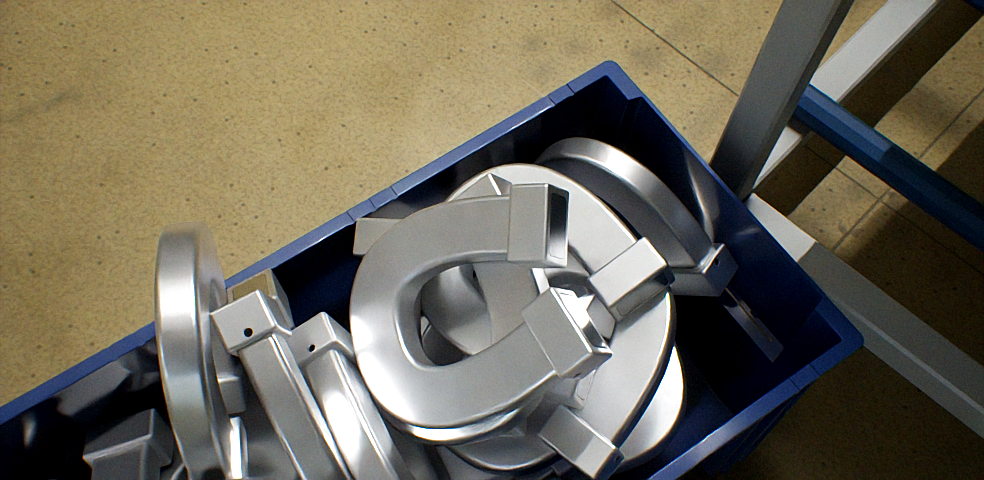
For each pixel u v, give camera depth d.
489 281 0.550
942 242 0.807
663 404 0.650
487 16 0.875
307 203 0.795
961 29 0.889
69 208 0.784
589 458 0.551
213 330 0.552
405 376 0.542
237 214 0.788
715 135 0.837
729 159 0.669
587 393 0.563
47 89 0.824
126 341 0.570
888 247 0.802
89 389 0.574
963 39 0.885
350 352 0.555
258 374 0.503
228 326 0.503
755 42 0.876
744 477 0.724
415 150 0.818
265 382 0.502
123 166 0.800
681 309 0.728
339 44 0.856
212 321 0.504
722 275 0.648
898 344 0.677
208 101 0.827
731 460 0.699
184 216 0.785
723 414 0.739
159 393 0.623
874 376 0.759
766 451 0.732
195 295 0.477
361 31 0.862
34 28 0.847
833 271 0.696
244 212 0.789
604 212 0.574
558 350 0.502
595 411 0.562
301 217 0.790
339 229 0.604
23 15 0.851
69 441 0.604
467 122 0.831
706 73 0.862
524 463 0.584
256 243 0.779
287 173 0.805
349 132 0.822
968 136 0.847
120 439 0.593
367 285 0.558
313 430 0.503
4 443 0.565
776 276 0.629
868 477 0.729
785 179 0.823
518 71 0.854
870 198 0.820
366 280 0.559
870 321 0.683
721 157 0.674
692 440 0.730
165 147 0.809
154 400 0.626
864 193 0.821
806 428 0.741
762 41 0.877
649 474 0.719
